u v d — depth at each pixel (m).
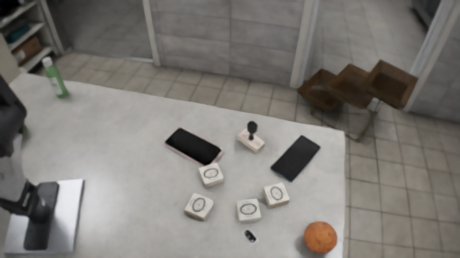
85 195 0.685
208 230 0.639
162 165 0.764
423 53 1.768
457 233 1.377
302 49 1.987
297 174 0.744
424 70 1.809
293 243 0.619
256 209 0.657
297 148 0.803
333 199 0.700
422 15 3.336
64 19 3.237
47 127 0.849
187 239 0.621
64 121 0.870
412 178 1.668
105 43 2.748
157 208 0.673
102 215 0.650
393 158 1.784
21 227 0.592
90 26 3.046
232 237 0.629
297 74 2.158
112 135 0.834
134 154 0.787
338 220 0.658
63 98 0.951
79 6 3.521
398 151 1.827
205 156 0.776
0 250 0.550
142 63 2.478
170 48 2.286
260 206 0.686
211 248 0.609
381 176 1.683
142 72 2.382
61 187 0.685
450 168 1.718
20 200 0.516
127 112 0.905
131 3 3.490
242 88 2.247
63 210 0.638
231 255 0.598
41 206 0.584
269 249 0.609
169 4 1.982
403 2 3.983
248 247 0.612
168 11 2.029
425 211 1.496
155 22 2.127
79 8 3.468
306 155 0.786
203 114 0.905
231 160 0.783
